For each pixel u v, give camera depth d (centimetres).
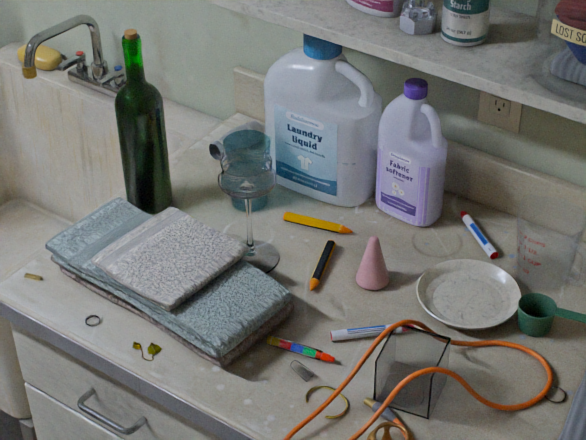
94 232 161.6
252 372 147.2
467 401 142.7
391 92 178.2
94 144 216.2
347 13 156.3
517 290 156.9
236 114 199.1
